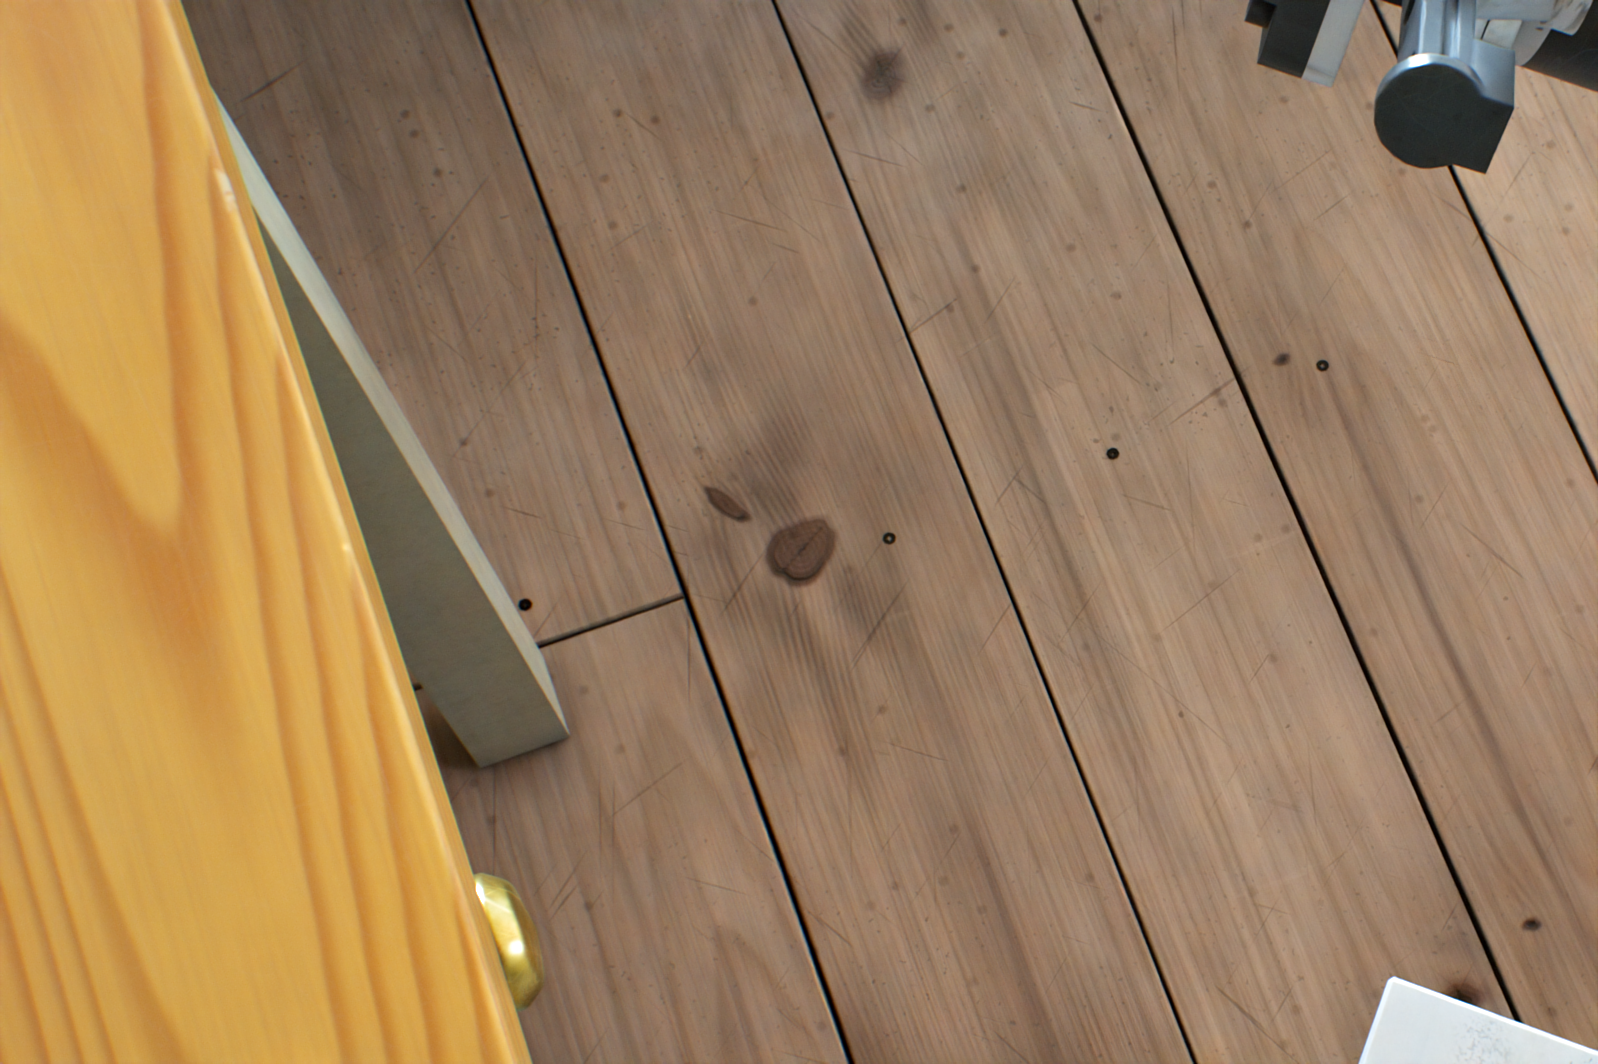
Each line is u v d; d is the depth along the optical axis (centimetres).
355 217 152.8
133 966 62.1
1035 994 139.8
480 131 154.7
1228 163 155.7
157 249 67.8
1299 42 37.5
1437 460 150.1
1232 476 149.5
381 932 62.5
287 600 64.9
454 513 124.1
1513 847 143.1
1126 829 142.8
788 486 148.4
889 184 154.5
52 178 68.3
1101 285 153.0
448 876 62.9
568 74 156.1
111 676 64.2
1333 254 154.0
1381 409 151.0
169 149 68.6
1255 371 151.5
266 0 156.9
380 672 64.5
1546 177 156.0
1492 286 153.7
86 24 69.7
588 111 155.4
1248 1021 139.7
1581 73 40.0
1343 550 148.2
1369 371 151.7
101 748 63.7
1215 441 150.1
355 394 105.9
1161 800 143.4
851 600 146.4
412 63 156.0
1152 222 154.3
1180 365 151.5
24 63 69.3
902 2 158.4
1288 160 155.9
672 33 157.2
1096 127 156.1
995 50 157.6
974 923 140.9
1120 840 142.6
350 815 63.3
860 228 153.6
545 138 154.7
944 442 149.5
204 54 155.7
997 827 142.6
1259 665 146.0
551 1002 138.9
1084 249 153.7
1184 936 141.0
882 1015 139.2
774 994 139.4
